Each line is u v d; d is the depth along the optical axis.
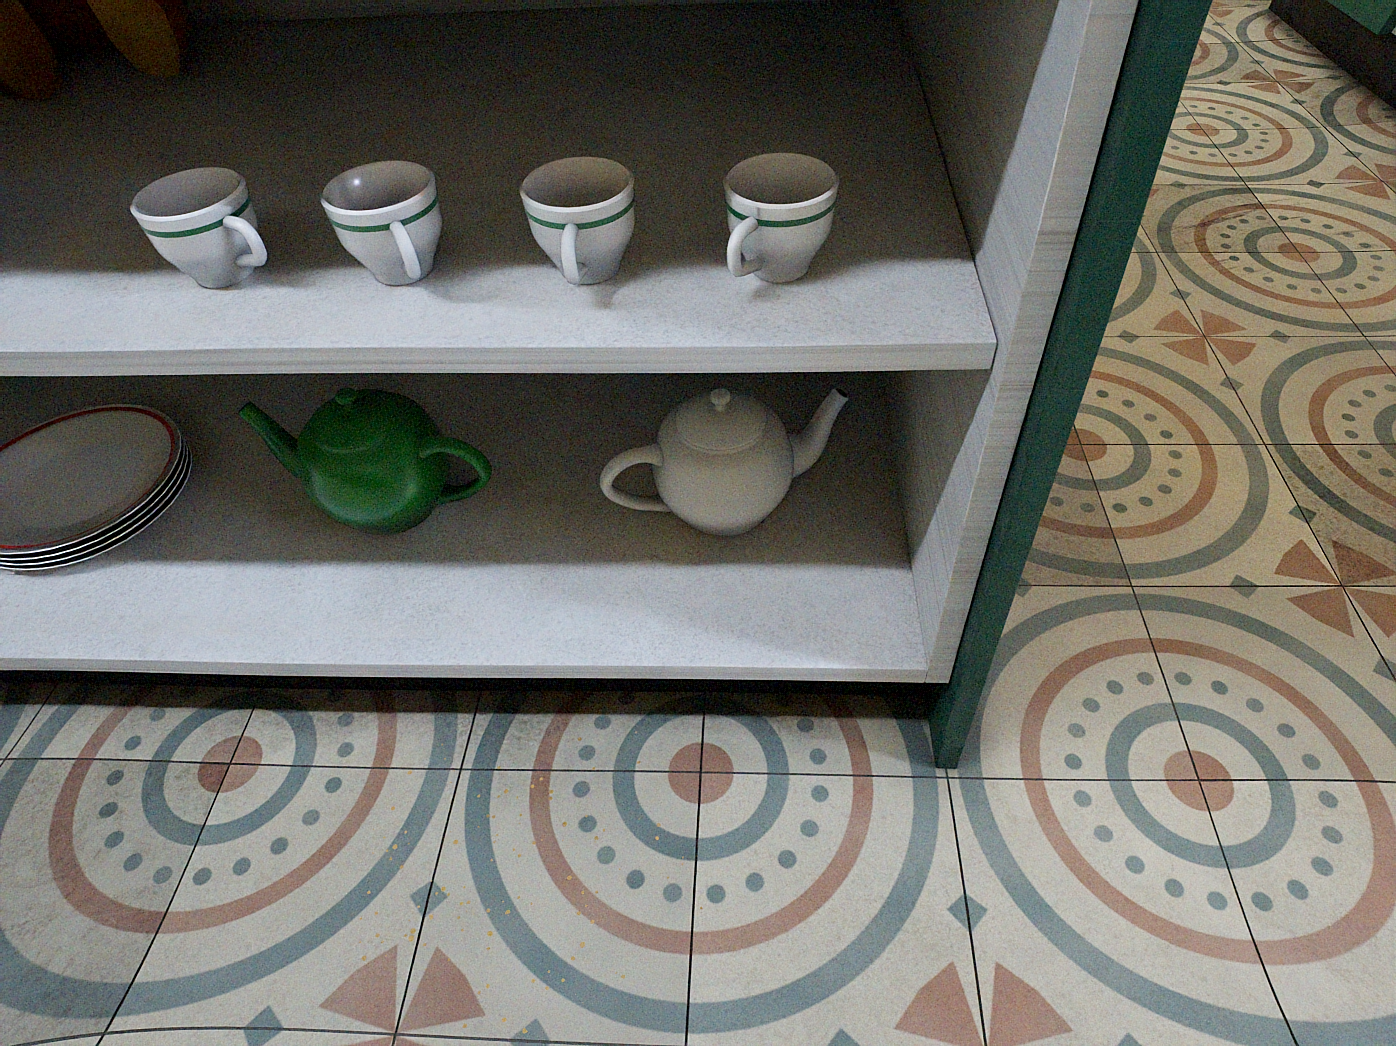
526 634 0.687
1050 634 0.811
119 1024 0.618
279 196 0.598
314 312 0.499
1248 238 1.263
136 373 0.494
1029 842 0.680
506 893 0.669
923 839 0.685
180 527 0.781
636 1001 0.614
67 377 0.941
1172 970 0.612
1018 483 0.488
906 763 0.729
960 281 0.496
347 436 0.696
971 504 0.523
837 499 0.775
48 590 0.736
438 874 0.681
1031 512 0.501
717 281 0.507
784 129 0.638
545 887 0.671
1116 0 0.326
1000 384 0.458
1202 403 1.021
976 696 0.642
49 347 0.486
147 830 0.712
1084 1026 0.591
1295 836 0.673
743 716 0.764
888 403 0.856
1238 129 1.508
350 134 0.661
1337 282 1.180
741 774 0.728
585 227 0.468
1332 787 0.699
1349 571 0.847
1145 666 0.784
